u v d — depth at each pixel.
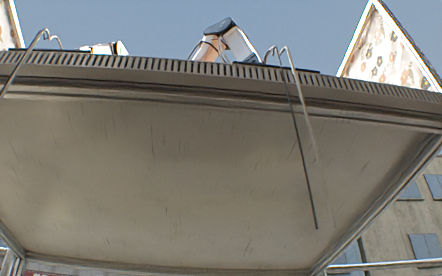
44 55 0.614
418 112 0.707
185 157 0.841
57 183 0.933
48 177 0.910
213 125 0.756
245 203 1.012
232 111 0.672
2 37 1.123
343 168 0.885
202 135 0.781
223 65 0.652
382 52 1.103
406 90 0.687
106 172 0.889
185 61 0.647
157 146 0.809
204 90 0.660
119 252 1.310
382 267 1.653
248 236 1.189
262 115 0.681
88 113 0.722
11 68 0.595
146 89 0.639
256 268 1.446
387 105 0.680
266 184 0.936
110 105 0.706
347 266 1.643
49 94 0.633
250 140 0.795
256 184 0.935
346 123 0.699
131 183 0.929
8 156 0.837
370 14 1.164
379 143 0.807
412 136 0.788
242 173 0.895
